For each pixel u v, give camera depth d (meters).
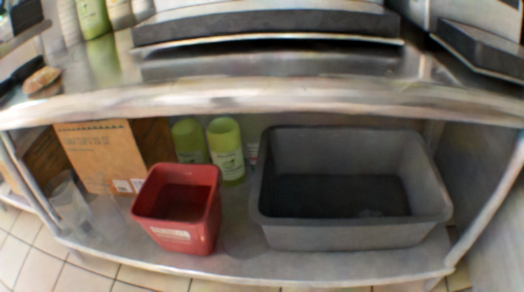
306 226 0.587
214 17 0.347
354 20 0.325
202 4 0.452
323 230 0.630
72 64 0.475
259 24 0.348
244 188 0.937
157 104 0.303
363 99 0.270
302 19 0.336
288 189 0.912
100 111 0.318
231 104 0.294
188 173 0.784
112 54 0.455
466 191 0.712
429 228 0.600
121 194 0.929
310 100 0.280
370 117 0.946
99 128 0.736
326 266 0.685
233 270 0.700
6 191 0.958
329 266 0.684
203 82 0.293
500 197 0.407
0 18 0.543
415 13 0.394
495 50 0.229
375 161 0.900
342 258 0.698
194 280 0.879
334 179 0.928
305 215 0.823
